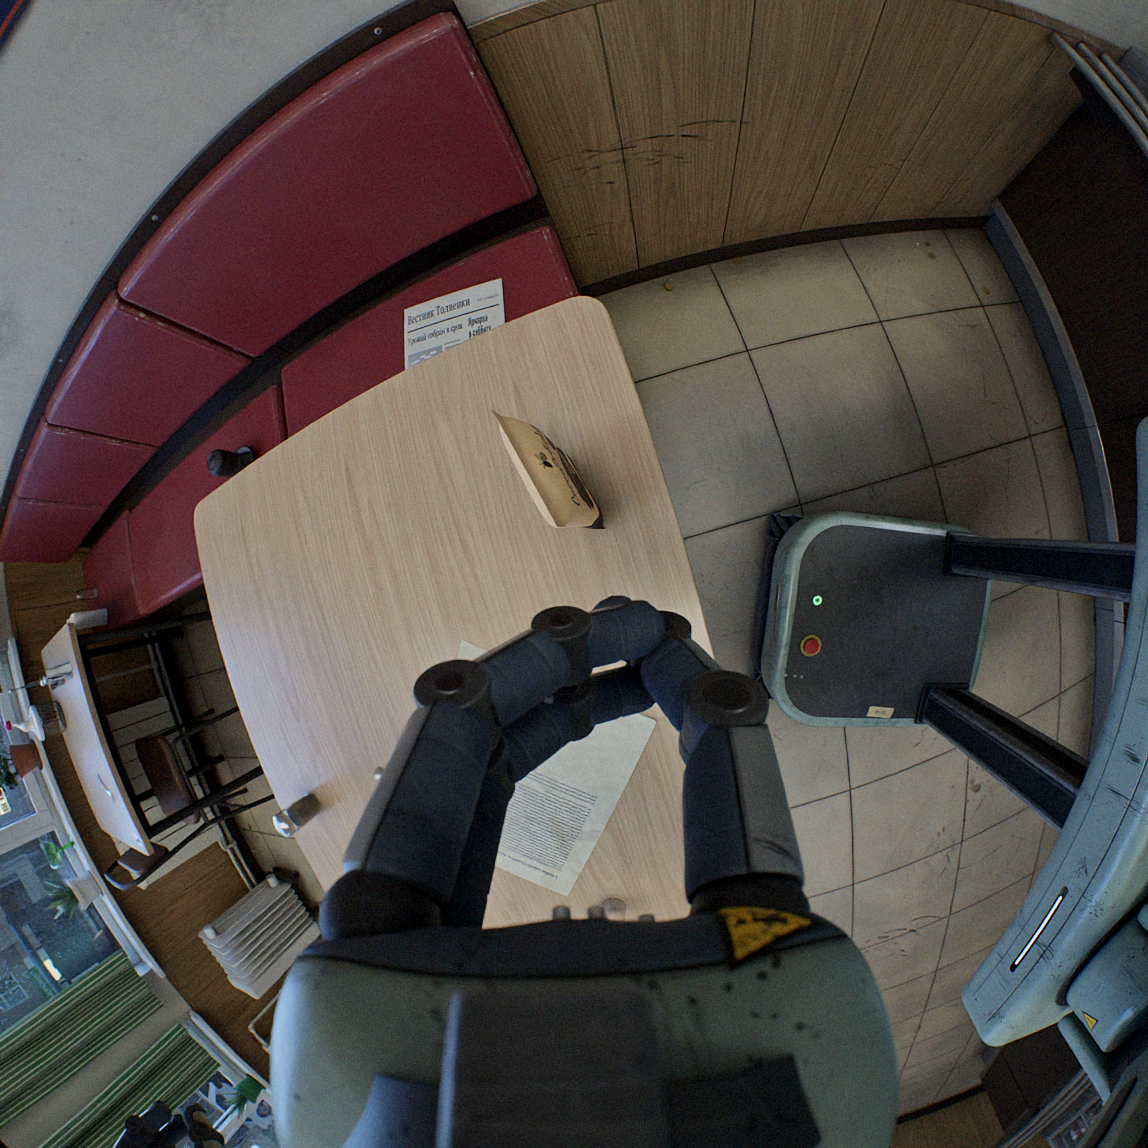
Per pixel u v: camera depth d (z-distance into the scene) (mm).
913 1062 950
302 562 470
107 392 545
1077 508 815
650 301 1075
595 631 109
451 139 421
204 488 871
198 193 326
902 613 761
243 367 725
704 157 617
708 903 53
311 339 835
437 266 759
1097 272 439
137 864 786
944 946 952
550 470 242
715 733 84
